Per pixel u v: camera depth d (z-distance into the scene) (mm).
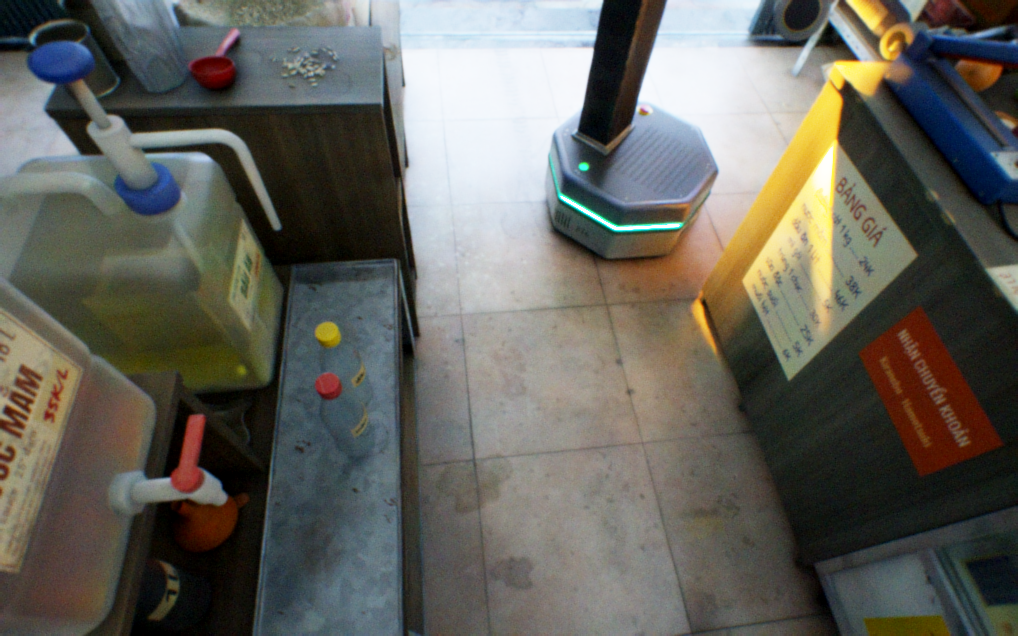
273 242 1119
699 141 1653
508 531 1256
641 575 1226
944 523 846
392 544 824
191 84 865
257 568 797
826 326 1076
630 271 1690
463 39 2285
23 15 2009
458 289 1607
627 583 1215
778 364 1245
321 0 1087
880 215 923
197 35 935
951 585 849
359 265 1095
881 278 931
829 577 1132
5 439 370
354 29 977
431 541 1232
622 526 1280
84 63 529
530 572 1213
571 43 2330
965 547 874
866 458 998
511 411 1414
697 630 1175
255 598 777
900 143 882
